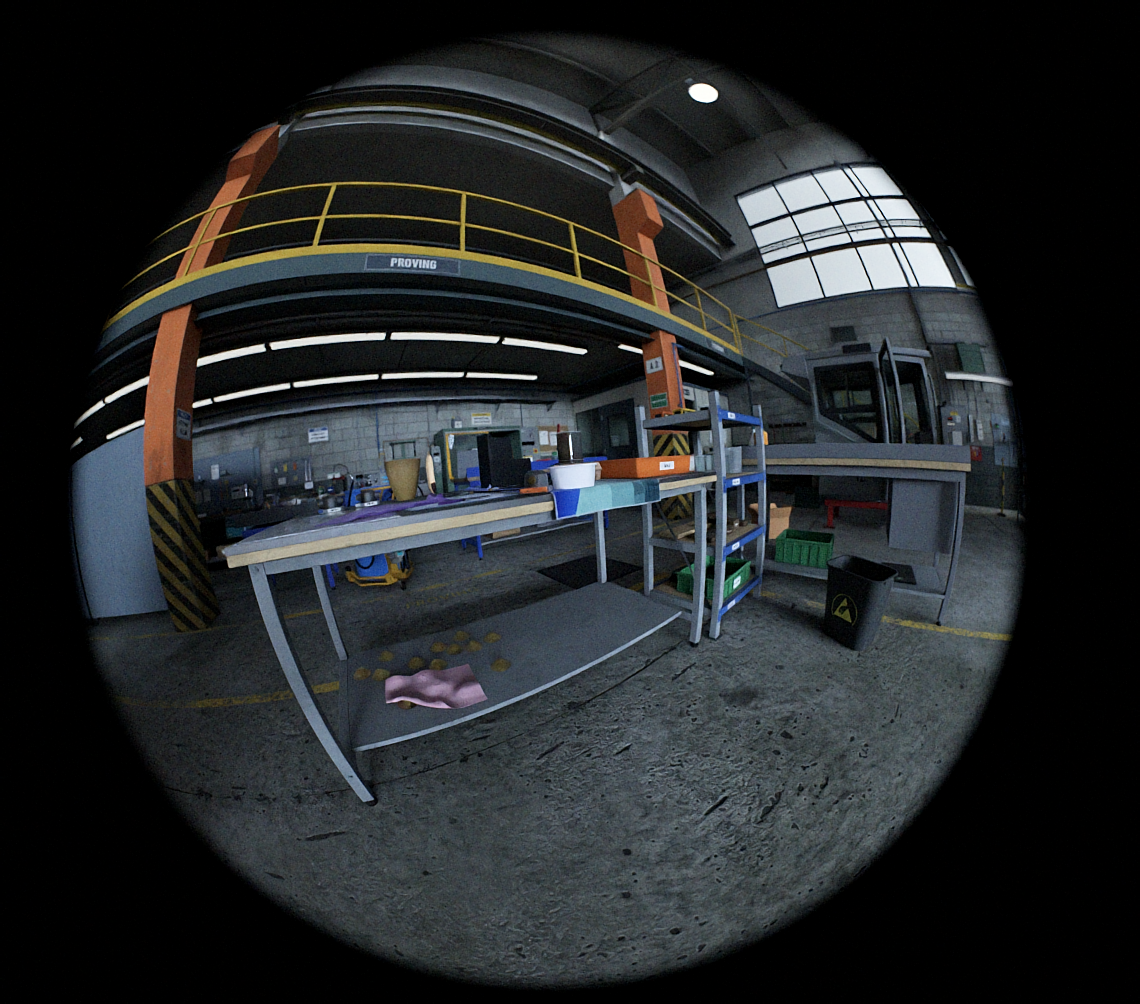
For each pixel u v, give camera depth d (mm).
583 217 4660
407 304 2659
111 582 822
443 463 5157
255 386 3211
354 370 4098
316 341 2614
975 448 1771
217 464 3358
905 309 2426
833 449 1249
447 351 4220
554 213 4512
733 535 1509
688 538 1572
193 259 841
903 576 1018
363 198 3004
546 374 6127
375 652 1204
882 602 832
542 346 4210
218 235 936
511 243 5456
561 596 1757
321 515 858
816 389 2525
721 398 6661
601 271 6888
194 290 981
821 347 4493
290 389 3981
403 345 3675
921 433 1694
